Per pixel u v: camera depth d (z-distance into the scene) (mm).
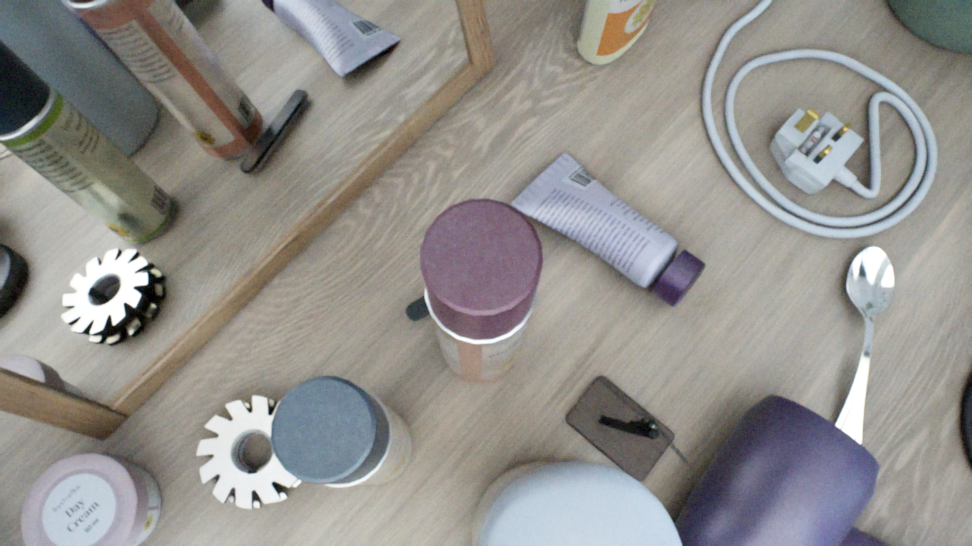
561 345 477
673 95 534
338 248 494
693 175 515
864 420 467
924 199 514
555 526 262
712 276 494
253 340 474
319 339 475
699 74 539
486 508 333
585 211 476
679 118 528
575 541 259
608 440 455
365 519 443
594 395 463
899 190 515
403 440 398
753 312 487
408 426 460
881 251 492
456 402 465
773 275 495
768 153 522
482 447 457
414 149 516
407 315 472
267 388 465
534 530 262
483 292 281
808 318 486
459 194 507
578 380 471
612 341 479
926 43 551
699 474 455
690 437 462
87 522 398
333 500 446
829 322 486
